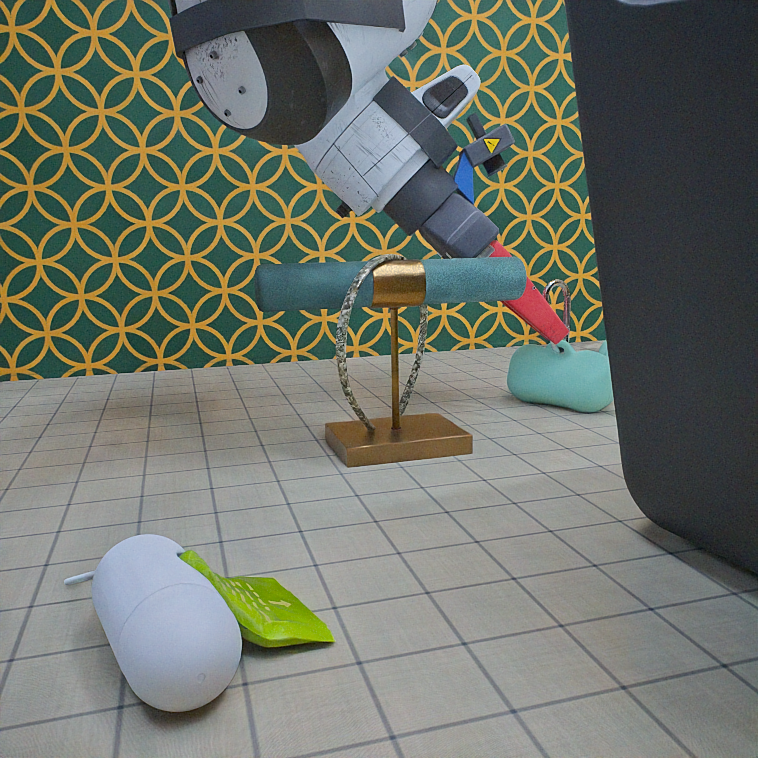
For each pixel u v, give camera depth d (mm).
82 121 713
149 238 751
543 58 830
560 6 824
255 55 377
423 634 260
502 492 399
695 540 305
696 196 246
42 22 687
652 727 210
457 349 871
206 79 401
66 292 739
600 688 228
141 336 767
